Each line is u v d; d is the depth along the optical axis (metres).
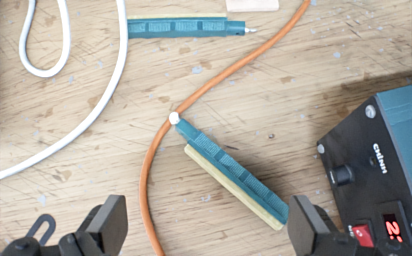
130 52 0.289
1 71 0.285
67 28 0.256
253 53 0.281
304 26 0.298
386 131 0.156
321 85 0.280
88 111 0.272
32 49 0.292
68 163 0.259
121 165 0.259
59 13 0.304
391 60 0.289
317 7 0.306
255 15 0.301
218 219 0.247
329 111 0.273
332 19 0.301
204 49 0.290
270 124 0.269
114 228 0.130
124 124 0.269
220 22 0.284
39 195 0.251
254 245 0.241
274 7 0.299
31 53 0.290
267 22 0.299
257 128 0.268
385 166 0.164
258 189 0.238
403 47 0.294
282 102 0.275
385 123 0.156
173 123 0.262
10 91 0.279
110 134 0.266
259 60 0.287
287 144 0.264
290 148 0.263
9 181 0.254
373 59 0.289
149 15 0.284
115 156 0.261
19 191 0.251
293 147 0.263
